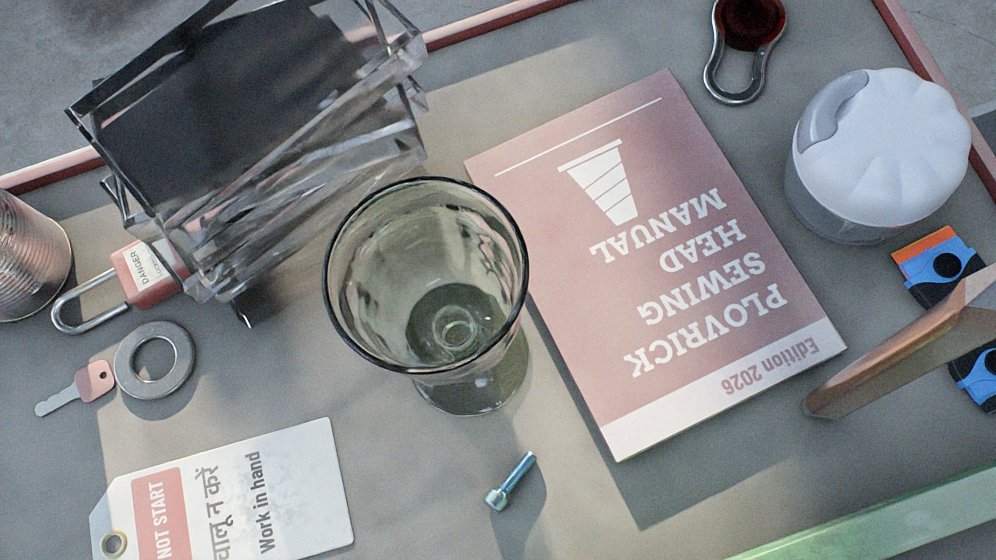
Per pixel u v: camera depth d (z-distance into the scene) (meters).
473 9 1.730
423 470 0.490
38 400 0.523
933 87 0.464
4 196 0.496
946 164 0.448
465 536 0.476
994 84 1.580
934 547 0.455
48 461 0.510
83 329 0.531
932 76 0.533
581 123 0.540
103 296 0.542
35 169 0.565
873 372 0.368
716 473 0.476
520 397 0.499
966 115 0.522
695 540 0.466
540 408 0.496
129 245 0.532
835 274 0.507
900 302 0.498
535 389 0.500
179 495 0.496
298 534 0.483
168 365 0.524
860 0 0.566
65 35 1.794
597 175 0.528
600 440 0.487
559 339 0.496
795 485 0.470
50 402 0.520
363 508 0.486
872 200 0.450
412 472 0.490
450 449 0.493
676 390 0.481
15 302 0.520
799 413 0.483
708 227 0.511
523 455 0.488
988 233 0.507
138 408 0.516
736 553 0.462
